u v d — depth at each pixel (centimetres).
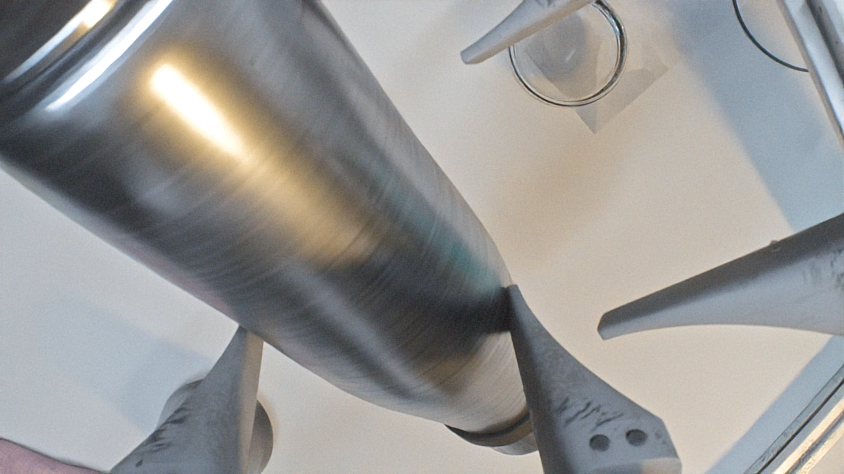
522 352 18.3
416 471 55.7
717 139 52.1
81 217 12.1
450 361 18.7
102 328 55.6
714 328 53.6
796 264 14.9
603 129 52.4
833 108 14.2
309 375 55.3
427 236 16.2
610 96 52.1
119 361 55.8
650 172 52.6
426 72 52.5
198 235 12.5
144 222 12.0
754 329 53.5
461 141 52.9
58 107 9.8
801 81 51.4
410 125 53.0
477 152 53.0
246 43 11.0
